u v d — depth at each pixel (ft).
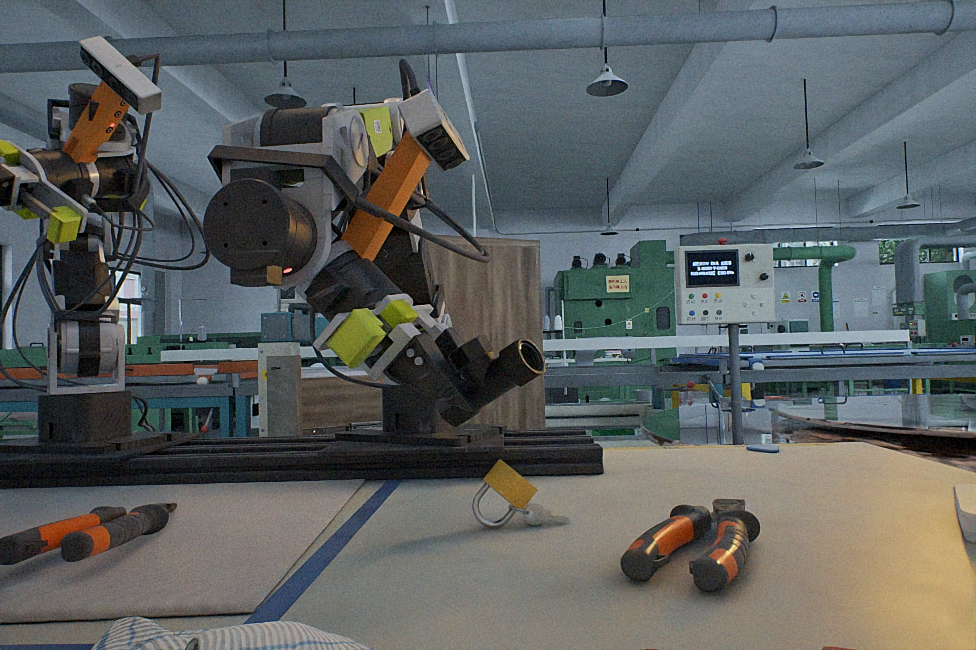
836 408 4.958
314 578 1.336
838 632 1.027
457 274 5.836
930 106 24.047
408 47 14.941
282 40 14.926
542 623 1.091
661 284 36.689
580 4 18.938
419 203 2.110
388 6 18.756
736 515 1.480
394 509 1.907
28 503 2.103
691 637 1.024
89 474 2.371
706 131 30.618
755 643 0.997
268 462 2.350
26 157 2.097
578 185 40.205
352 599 1.220
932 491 1.945
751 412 5.729
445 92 21.486
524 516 1.689
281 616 1.147
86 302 2.670
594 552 1.459
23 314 32.161
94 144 2.227
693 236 45.087
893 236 44.324
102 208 2.413
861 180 40.928
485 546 1.525
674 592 1.211
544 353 46.247
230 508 1.957
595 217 46.458
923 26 14.569
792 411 4.834
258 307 47.122
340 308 1.469
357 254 1.512
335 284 1.435
